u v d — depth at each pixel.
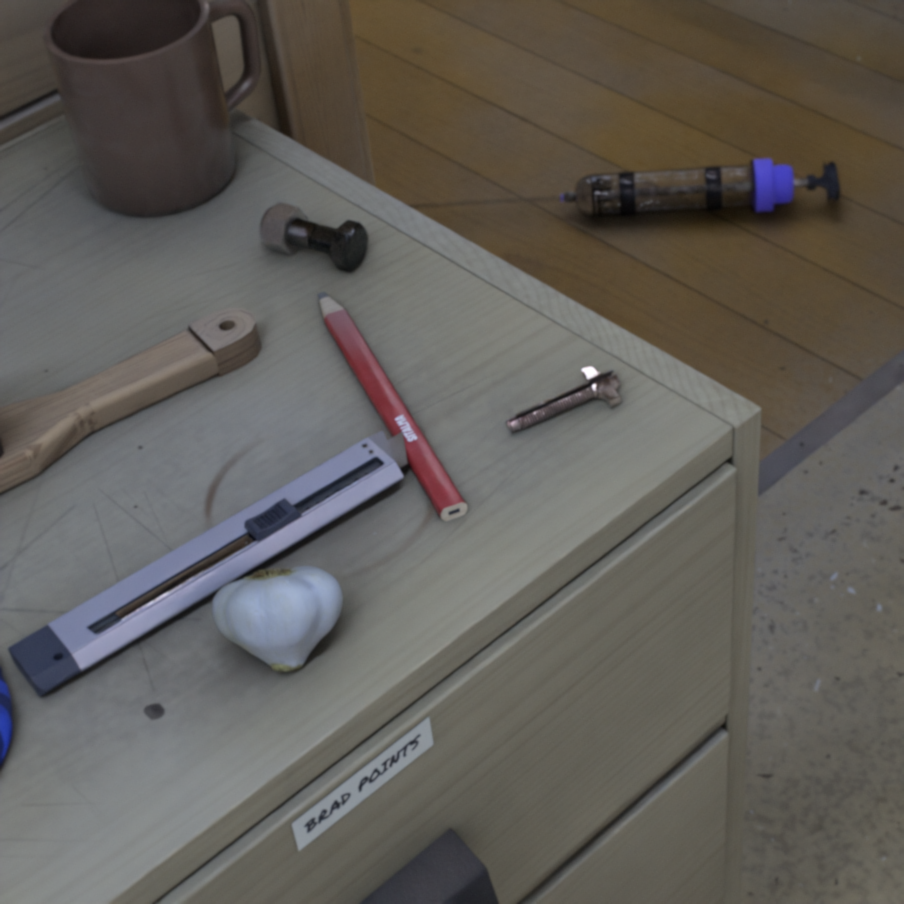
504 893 0.801
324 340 0.825
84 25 0.906
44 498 0.761
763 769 1.707
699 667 0.832
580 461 0.748
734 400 0.768
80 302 0.864
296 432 0.778
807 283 2.262
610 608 0.745
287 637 0.652
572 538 0.714
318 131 1.124
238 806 0.632
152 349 0.805
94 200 0.930
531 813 0.783
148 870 0.614
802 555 1.911
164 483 0.761
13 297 0.872
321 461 0.762
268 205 0.912
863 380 2.114
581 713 0.771
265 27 1.066
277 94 1.099
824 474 2.001
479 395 0.785
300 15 1.068
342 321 0.822
